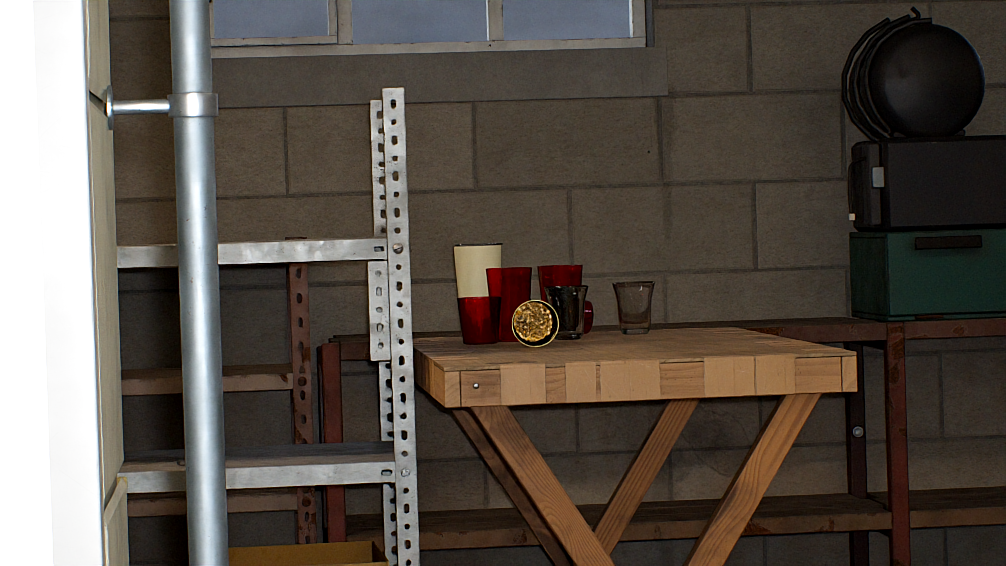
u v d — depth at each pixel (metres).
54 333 1.185
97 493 1.189
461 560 5.831
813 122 5.895
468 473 5.830
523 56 5.821
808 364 3.953
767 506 5.679
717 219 5.877
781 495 5.904
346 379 5.796
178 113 1.389
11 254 0.140
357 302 5.796
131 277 5.744
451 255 5.815
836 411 5.914
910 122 5.550
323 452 4.388
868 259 5.671
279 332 5.779
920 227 5.545
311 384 5.389
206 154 1.393
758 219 5.887
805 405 4.013
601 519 4.848
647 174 5.858
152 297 5.749
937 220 5.545
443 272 5.814
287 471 4.172
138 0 5.732
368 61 5.785
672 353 4.078
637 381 3.926
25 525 0.141
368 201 5.794
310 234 5.783
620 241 5.855
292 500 5.393
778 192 5.889
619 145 5.849
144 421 5.752
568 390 3.916
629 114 5.850
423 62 5.798
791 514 5.516
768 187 5.887
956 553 5.949
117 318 1.428
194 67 1.390
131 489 4.147
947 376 5.939
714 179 5.873
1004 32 5.936
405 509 5.817
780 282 5.894
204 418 1.394
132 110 1.394
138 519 5.755
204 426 1.394
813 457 5.911
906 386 5.929
